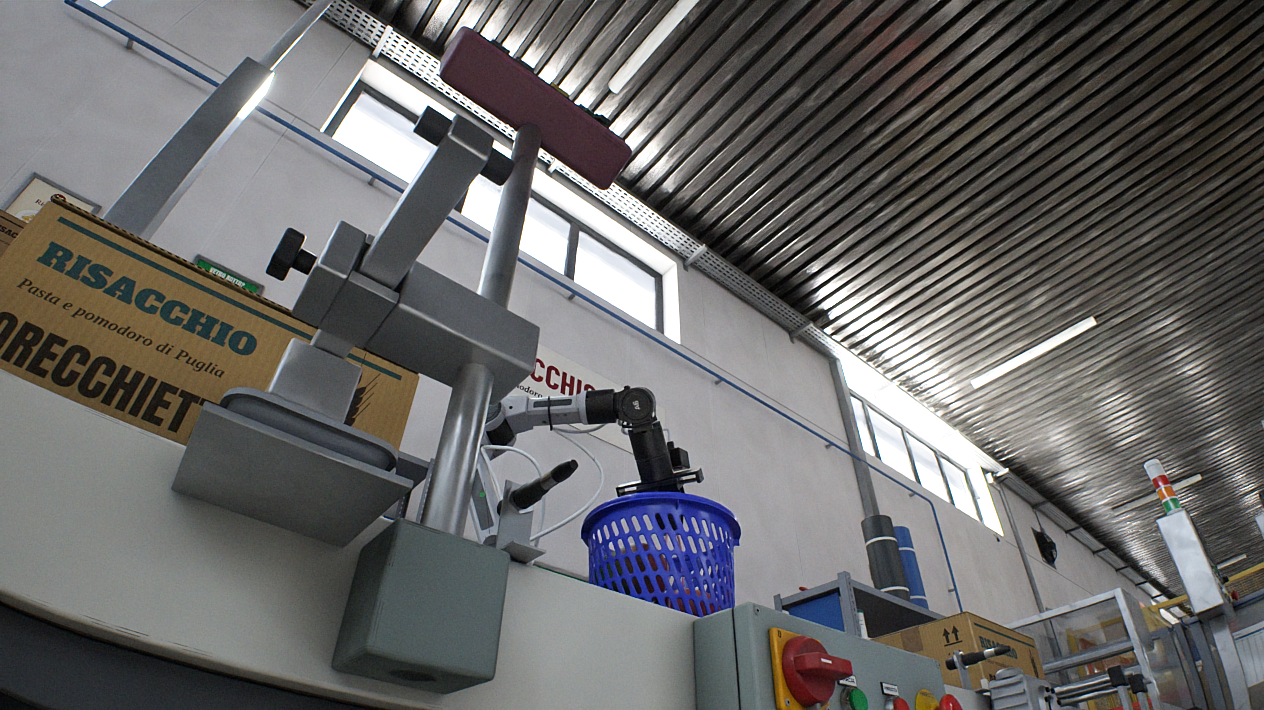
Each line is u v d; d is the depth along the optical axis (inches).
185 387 20.74
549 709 17.11
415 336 18.23
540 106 27.99
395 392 26.38
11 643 10.72
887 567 114.09
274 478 12.93
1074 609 65.74
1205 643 75.47
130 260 21.38
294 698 14.09
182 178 50.06
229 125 56.16
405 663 13.01
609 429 159.44
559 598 19.17
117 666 12.00
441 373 19.54
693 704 20.43
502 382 19.83
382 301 17.14
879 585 113.42
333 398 18.85
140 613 12.02
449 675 13.68
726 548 37.59
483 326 18.91
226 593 13.37
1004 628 55.64
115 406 18.89
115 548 12.28
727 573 36.71
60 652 11.35
